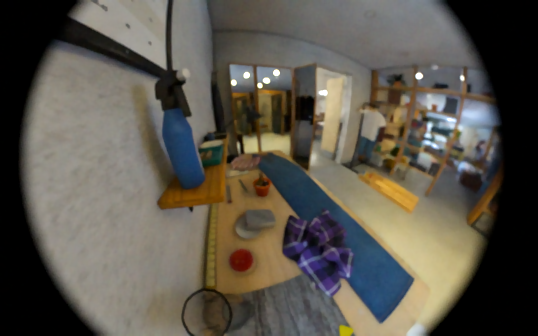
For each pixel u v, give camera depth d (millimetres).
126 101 103
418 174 1586
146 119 155
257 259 278
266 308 153
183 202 172
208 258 269
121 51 61
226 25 872
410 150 2264
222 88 1285
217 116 972
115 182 84
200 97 554
